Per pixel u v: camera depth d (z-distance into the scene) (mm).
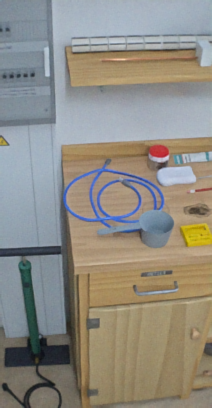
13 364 1984
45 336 2104
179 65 1290
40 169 1545
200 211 1429
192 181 1508
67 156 1582
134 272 1336
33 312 1813
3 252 1609
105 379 1679
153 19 1347
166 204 1450
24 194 1599
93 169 1563
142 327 1504
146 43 1321
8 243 1728
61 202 1726
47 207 1646
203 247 1326
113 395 1762
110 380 1688
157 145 1557
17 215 1652
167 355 1629
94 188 1496
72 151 1572
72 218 1399
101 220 1382
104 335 1506
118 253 1305
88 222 1388
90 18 1324
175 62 1303
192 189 1502
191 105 1541
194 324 1532
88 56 1317
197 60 1308
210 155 1587
